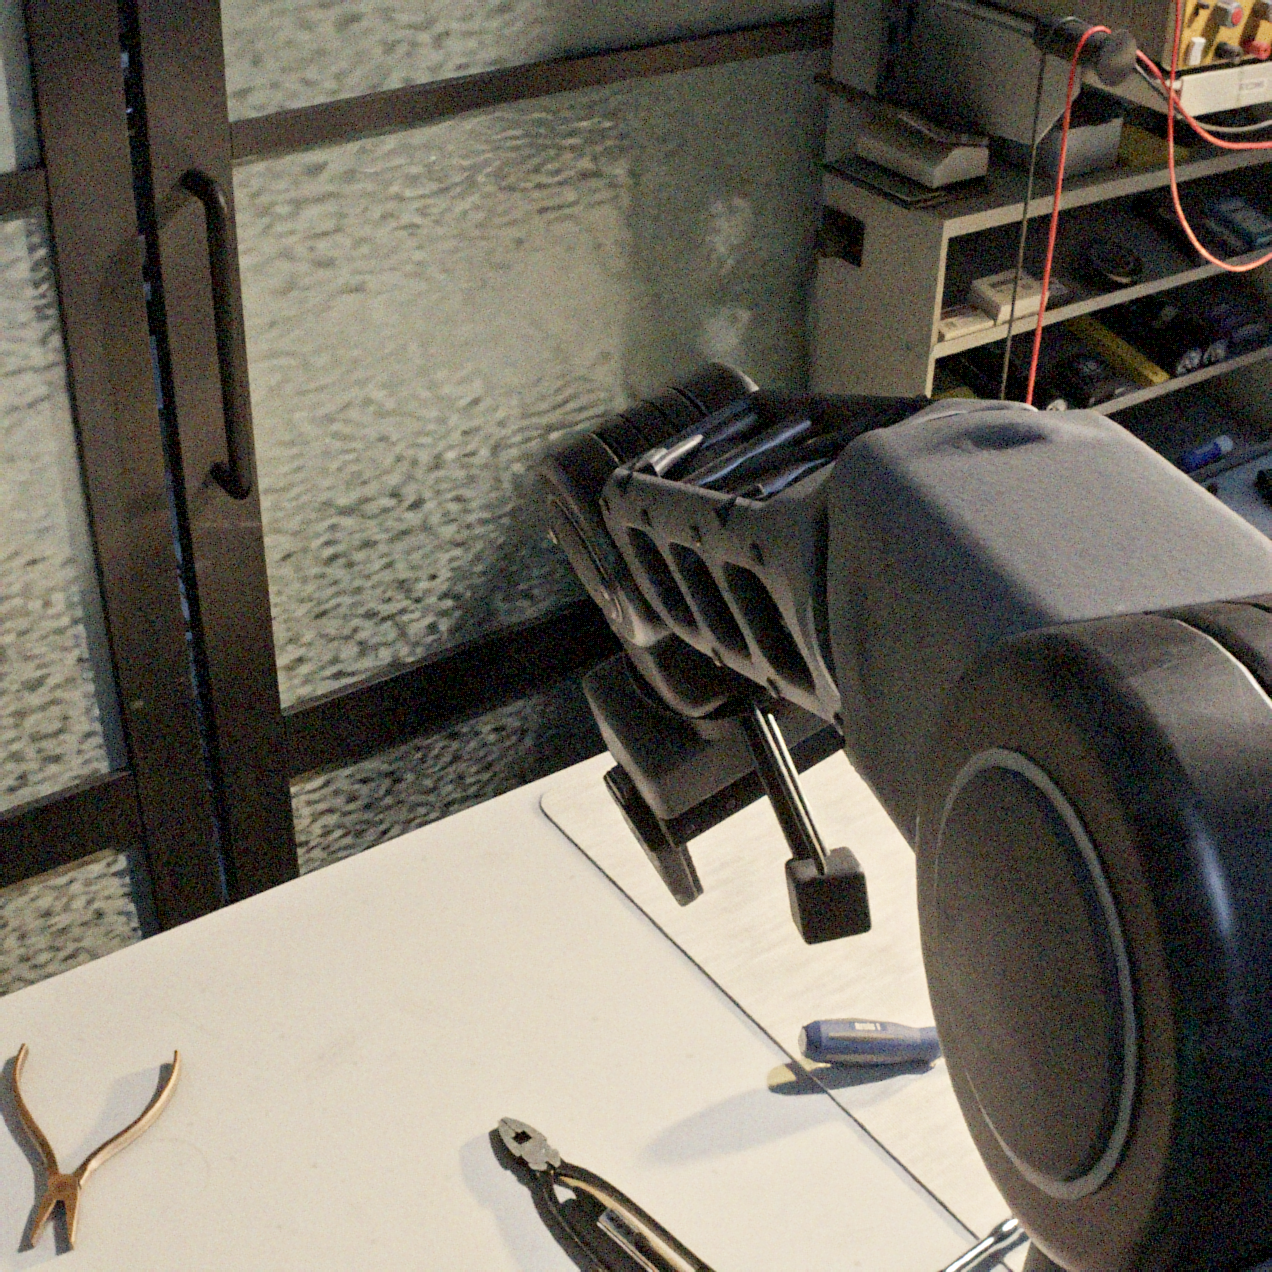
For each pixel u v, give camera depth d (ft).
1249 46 4.345
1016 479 1.057
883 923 4.229
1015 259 5.340
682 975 4.091
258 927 4.185
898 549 1.031
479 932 4.194
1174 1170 0.704
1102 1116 0.747
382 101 4.337
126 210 4.076
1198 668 0.756
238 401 4.320
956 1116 3.736
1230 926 0.680
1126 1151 0.743
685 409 1.819
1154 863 0.701
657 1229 3.449
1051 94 4.562
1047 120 4.605
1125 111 5.566
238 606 4.821
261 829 5.251
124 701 4.745
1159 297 5.862
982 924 0.845
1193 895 0.687
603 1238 3.475
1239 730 0.725
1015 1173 0.864
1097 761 0.736
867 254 4.973
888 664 1.061
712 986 4.064
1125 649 0.772
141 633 4.675
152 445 4.426
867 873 4.375
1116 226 5.596
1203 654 0.767
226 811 5.145
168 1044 3.867
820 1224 3.510
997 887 0.823
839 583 1.113
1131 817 0.713
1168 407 6.284
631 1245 3.408
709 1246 3.463
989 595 0.944
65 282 4.072
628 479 1.622
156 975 4.041
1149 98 4.312
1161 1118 0.709
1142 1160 0.729
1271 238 5.629
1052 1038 0.781
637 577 1.755
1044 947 0.779
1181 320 5.785
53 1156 3.547
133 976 4.035
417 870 4.367
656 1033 3.940
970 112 4.833
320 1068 3.828
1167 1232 0.720
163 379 4.429
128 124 6.931
